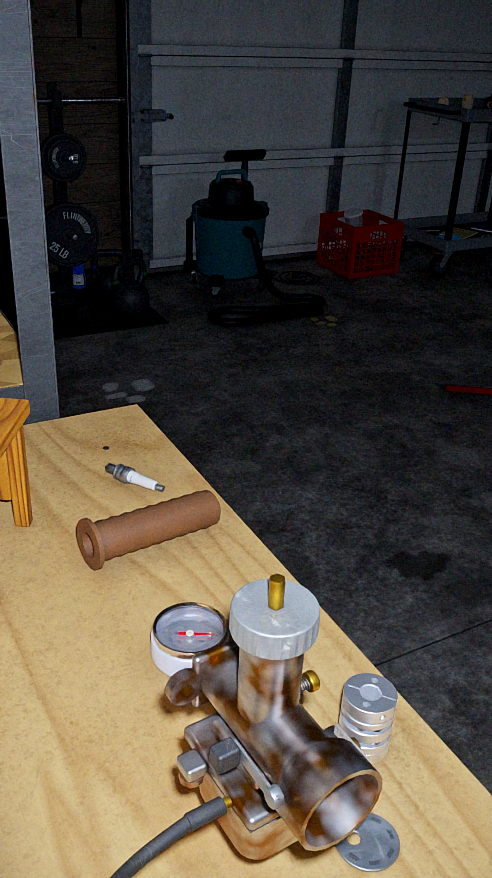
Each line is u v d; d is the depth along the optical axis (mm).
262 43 3932
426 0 4251
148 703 547
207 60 3810
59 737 518
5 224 3843
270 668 365
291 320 3703
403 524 2277
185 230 4189
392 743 526
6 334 1017
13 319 3543
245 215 3757
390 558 2133
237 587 660
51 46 3586
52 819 466
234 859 449
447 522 2295
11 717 531
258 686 372
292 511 2310
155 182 3994
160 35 3685
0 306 3482
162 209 4076
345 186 4537
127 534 666
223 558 694
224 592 654
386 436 2741
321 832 368
